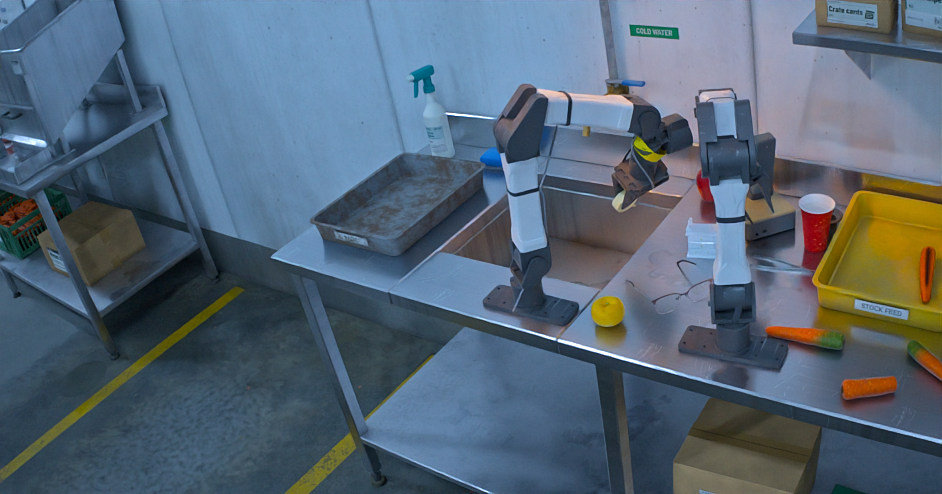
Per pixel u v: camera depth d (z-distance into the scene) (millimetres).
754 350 1475
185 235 3787
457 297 1813
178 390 3170
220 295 3736
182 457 2824
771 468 1781
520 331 1681
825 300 1534
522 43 2178
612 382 1648
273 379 3134
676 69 1948
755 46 1789
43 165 3056
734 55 1834
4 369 3520
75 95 3112
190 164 3575
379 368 3084
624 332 1610
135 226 3698
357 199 2237
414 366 3059
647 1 1892
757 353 1467
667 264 1776
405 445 2389
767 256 1731
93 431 3024
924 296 1481
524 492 2158
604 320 1605
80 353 3525
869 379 1317
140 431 2984
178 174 3546
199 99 3253
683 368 1489
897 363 1375
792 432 1859
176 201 3847
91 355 3495
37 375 3429
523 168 1547
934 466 1910
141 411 3090
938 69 1543
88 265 3511
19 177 2974
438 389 2579
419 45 2397
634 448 2218
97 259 3548
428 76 2299
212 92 3169
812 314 1542
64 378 3373
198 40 3042
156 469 2786
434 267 1933
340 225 2183
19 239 4000
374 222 2162
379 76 2565
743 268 1404
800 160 1854
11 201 4370
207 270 3795
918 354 1346
